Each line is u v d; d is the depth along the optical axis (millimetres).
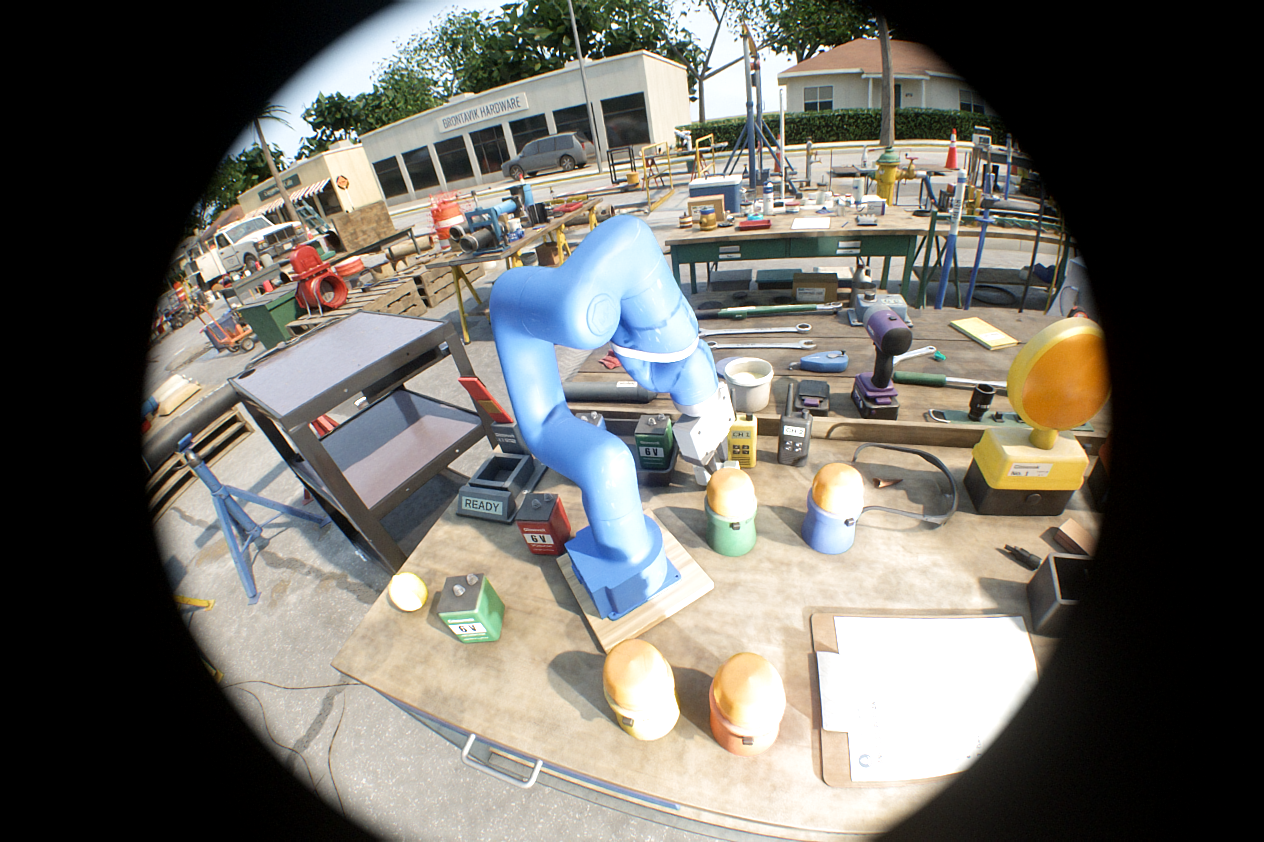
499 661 609
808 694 506
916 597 577
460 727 545
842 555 659
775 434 913
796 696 507
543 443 554
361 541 1785
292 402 1034
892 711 463
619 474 510
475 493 852
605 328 417
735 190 3002
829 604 598
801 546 687
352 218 5015
